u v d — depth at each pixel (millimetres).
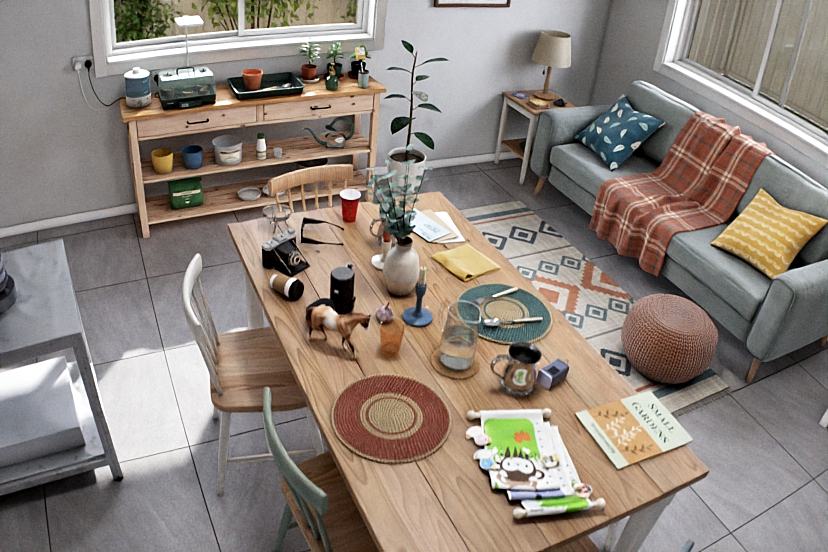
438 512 1524
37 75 3208
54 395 2343
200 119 3457
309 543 1760
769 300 2848
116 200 3839
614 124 4029
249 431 2638
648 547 2313
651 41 4267
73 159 3573
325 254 2359
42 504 2220
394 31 3996
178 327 3110
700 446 2743
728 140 3537
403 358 1952
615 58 4627
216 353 2325
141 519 2240
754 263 3111
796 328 2873
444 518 1511
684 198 3653
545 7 4334
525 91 4615
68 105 3386
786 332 2847
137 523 2224
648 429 1778
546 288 3613
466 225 2603
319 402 1781
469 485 1595
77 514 2213
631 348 3029
